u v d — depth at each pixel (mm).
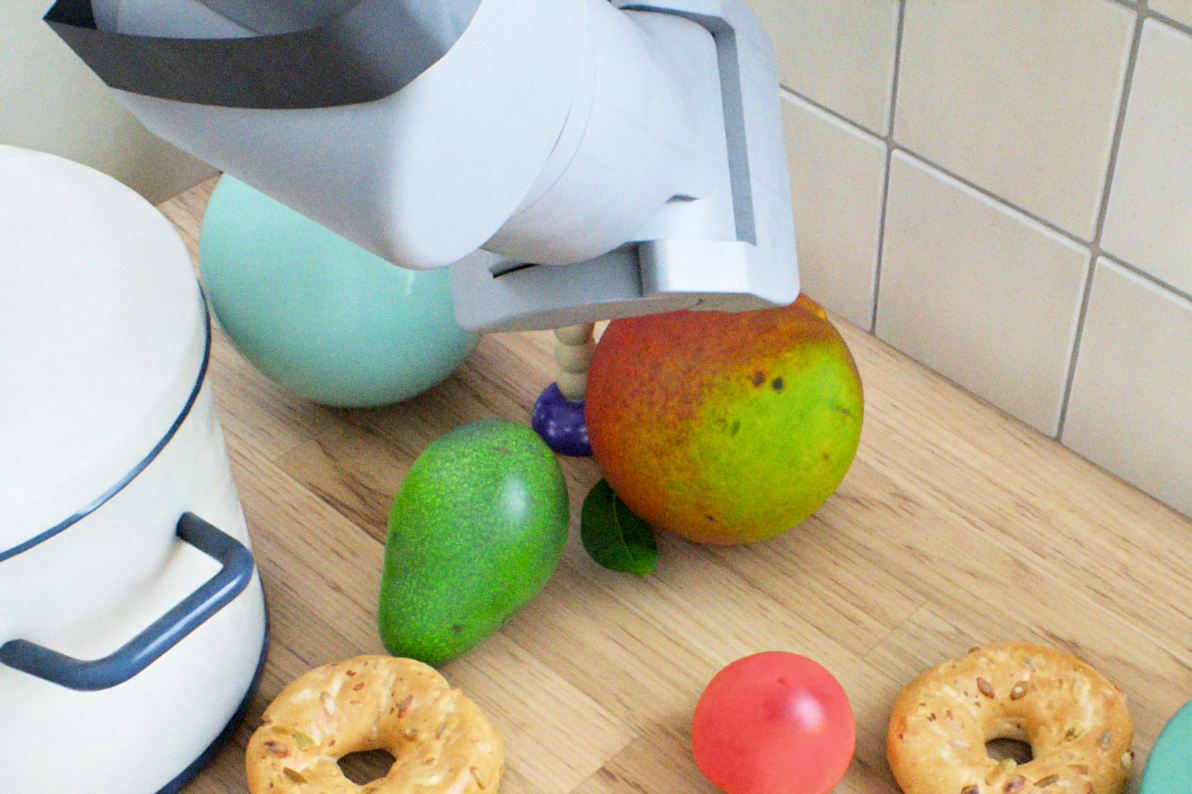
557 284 475
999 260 761
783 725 632
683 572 741
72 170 624
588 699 695
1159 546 764
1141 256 710
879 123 762
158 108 333
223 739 663
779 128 533
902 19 726
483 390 807
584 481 772
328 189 325
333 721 654
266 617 698
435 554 669
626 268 471
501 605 684
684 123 449
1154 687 712
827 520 764
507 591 682
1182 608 741
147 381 559
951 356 813
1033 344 775
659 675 704
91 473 540
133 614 590
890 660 715
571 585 733
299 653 703
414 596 672
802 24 760
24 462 530
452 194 334
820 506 769
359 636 710
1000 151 727
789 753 633
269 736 641
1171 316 716
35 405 538
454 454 677
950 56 717
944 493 778
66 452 536
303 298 712
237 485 761
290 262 709
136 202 617
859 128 776
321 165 321
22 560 543
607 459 703
